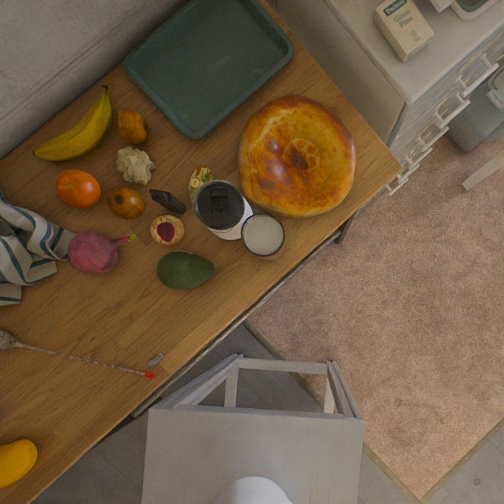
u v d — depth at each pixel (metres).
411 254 1.714
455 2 0.700
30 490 0.721
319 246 1.392
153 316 0.735
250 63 0.733
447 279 1.742
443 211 1.724
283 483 0.796
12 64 0.576
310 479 0.804
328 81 0.758
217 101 0.728
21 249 0.668
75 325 0.718
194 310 0.745
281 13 0.850
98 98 0.704
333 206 0.740
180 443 0.765
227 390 1.500
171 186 0.728
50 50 0.600
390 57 0.698
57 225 0.701
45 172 0.698
